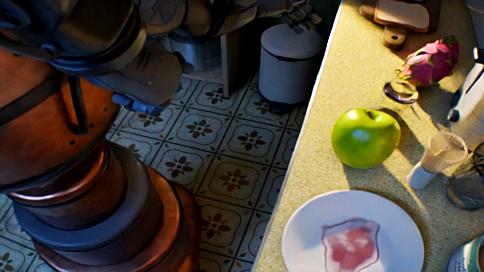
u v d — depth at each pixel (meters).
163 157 1.628
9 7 0.136
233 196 1.511
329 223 0.500
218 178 1.563
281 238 0.494
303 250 0.473
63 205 0.634
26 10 0.137
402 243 0.473
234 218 1.452
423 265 0.463
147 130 1.719
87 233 0.737
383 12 0.757
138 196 0.790
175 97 1.840
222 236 1.407
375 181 0.545
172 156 1.631
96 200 0.689
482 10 0.744
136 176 0.820
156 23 0.373
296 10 0.520
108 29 0.197
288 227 0.484
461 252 0.436
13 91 0.308
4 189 0.413
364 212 0.506
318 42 1.532
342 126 0.513
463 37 0.758
